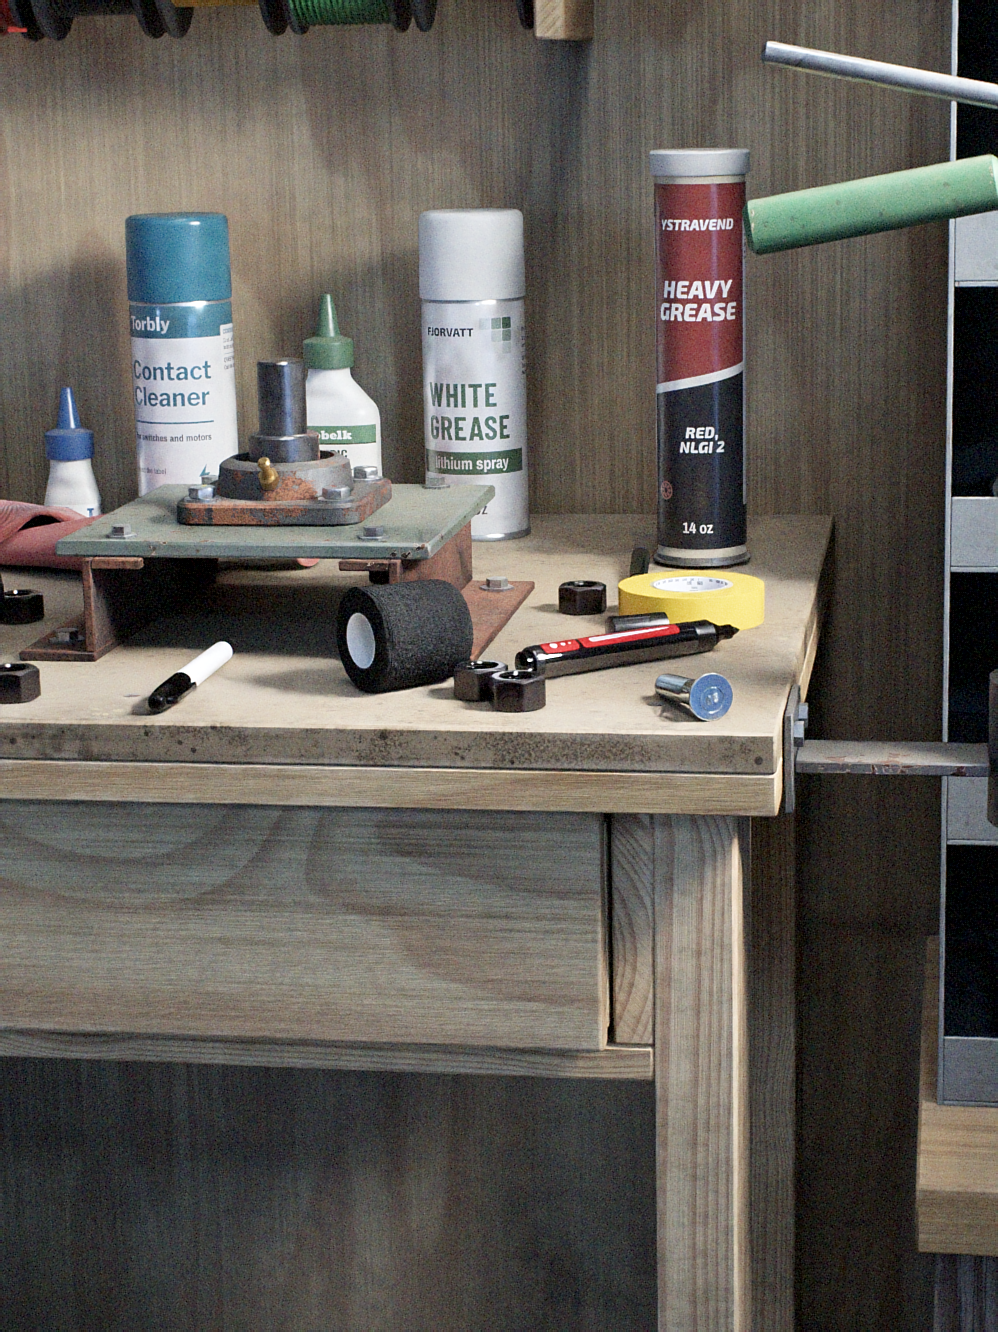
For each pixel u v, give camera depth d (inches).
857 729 68.83
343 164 67.85
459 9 66.55
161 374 65.33
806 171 66.02
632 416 68.03
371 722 47.05
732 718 46.75
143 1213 75.14
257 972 48.69
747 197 66.39
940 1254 54.74
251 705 48.53
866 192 45.51
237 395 69.60
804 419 67.34
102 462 70.59
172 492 58.07
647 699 48.31
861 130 65.59
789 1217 68.19
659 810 46.30
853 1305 72.26
